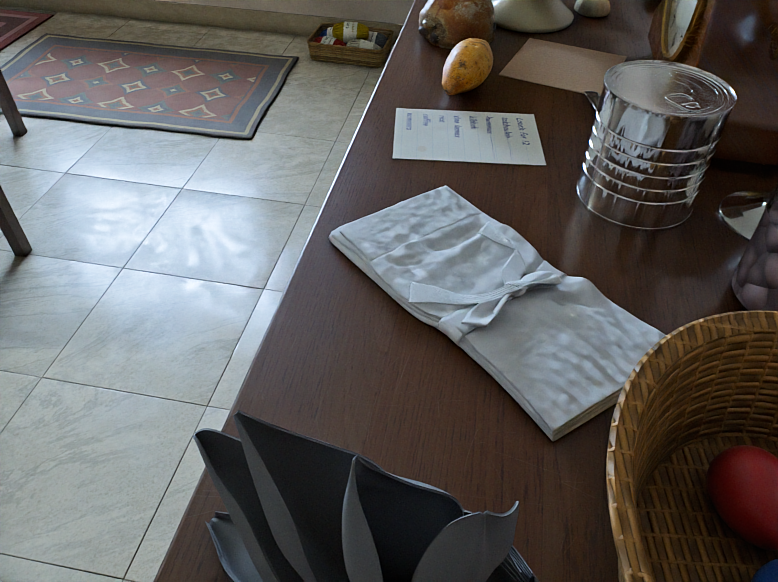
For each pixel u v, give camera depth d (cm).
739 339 38.8
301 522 30.5
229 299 177.2
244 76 274.3
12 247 186.1
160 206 207.2
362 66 285.5
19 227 184.4
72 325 168.8
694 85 56.1
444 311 49.0
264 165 226.0
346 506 24.6
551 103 76.3
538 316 48.9
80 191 212.2
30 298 175.6
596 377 44.7
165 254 190.2
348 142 238.6
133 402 151.4
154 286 180.2
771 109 63.2
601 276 54.1
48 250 190.3
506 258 53.6
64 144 232.9
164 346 164.2
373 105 74.9
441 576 22.1
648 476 39.5
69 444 142.8
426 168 65.5
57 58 282.2
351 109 256.8
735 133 63.9
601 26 93.9
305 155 231.4
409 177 64.2
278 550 32.3
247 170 223.4
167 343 165.0
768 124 63.0
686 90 55.4
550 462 41.1
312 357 46.9
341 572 31.1
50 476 137.0
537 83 79.9
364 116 73.0
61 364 159.2
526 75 81.3
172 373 158.0
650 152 54.0
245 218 203.7
